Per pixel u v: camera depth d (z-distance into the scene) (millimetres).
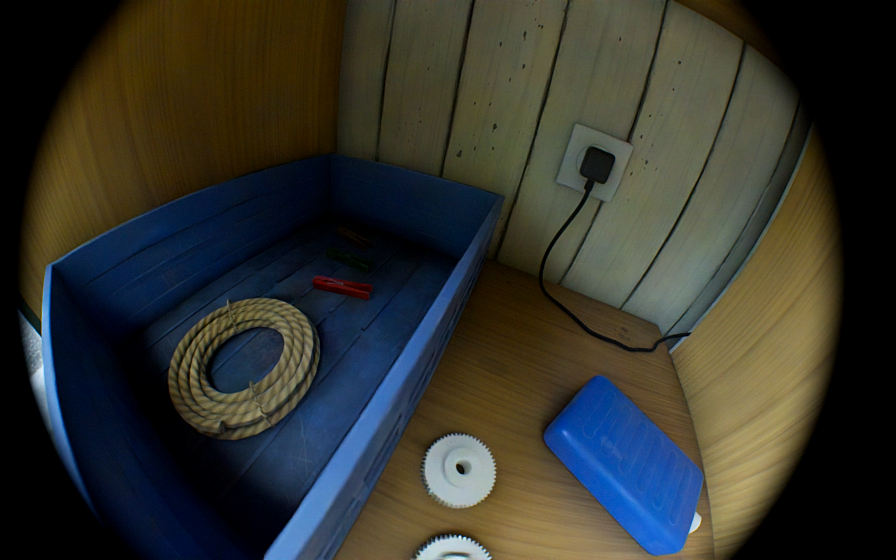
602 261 330
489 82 271
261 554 75
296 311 216
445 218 350
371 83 326
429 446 165
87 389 55
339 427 160
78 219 94
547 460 161
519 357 249
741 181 179
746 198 183
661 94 189
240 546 69
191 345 160
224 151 225
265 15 176
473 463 143
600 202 293
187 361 149
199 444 115
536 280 377
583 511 125
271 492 110
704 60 139
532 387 220
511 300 326
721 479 106
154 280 172
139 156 135
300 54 250
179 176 184
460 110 305
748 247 205
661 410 199
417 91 311
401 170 337
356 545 100
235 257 270
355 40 293
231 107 207
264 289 255
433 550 99
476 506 131
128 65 86
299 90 282
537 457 163
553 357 254
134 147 127
